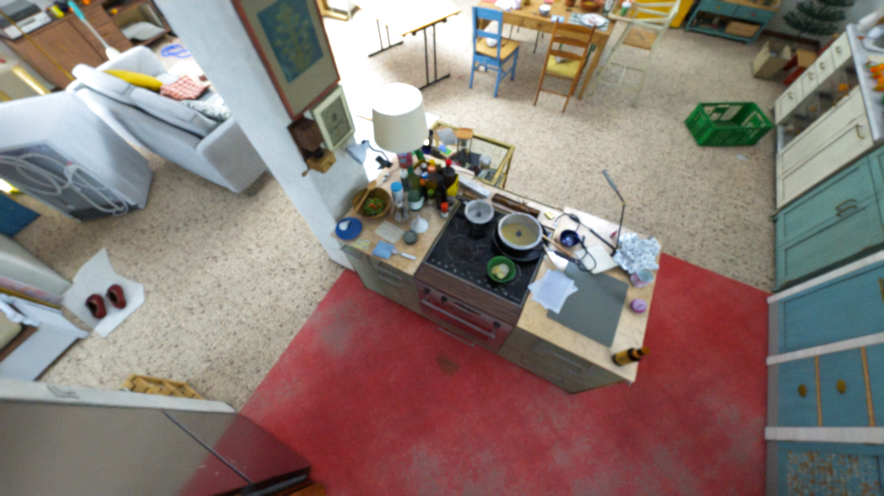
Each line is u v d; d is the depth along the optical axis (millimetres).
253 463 1494
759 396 2095
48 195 2642
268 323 2431
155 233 2882
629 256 1673
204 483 1128
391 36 4522
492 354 2277
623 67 3748
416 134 1730
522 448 1984
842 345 1768
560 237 1712
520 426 2045
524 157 3253
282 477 1587
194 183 3182
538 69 4030
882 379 1523
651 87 3795
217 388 2202
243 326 2423
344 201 1896
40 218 3005
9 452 777
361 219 1875
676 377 2169
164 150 2840
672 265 2598
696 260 2616
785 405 1937
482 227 1814
